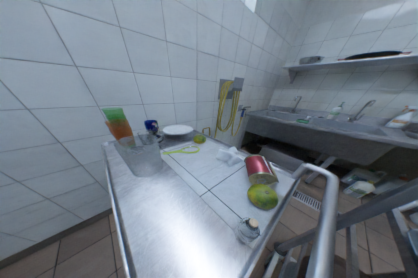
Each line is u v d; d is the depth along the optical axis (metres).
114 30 0.464
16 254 0.639
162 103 0.744
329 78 1.311
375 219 0.963
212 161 0.507
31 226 0.621
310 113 1.524
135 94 0.621
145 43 0.544
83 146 0.590
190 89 0.820
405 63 0.948
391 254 0.751
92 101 0.528
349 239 0.318
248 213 0.297
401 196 0.254
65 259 0.671
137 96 0.632
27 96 0.413
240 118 1.406
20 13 0.336
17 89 0.394
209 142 0.691
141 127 0.732
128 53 0.524
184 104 0.850
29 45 0.369
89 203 0.766
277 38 1.160
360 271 0.338
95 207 0.809
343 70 1.220
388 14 0.948
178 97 0.791
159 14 0.524
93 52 0.458
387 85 1.073
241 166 0.482
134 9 0.470
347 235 0.333
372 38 1.037
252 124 1.504
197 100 0.908
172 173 0.429
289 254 0.550
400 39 0.952
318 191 1.216
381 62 0.960
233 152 0.521
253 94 1.409
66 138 0.534
